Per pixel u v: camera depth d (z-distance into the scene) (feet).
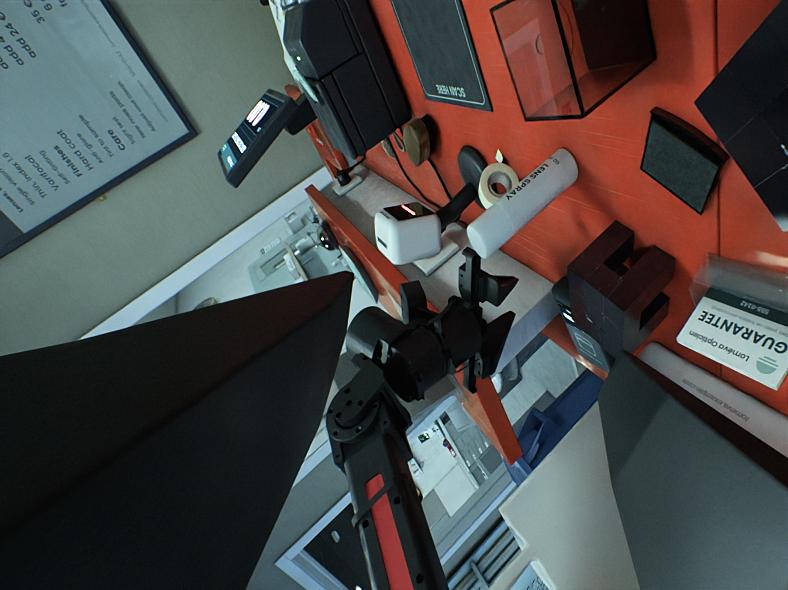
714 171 1.070
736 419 1.379
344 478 7.679
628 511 0.220
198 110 4.939
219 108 5.040
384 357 1.530
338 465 1.327
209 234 5.376
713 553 0.170
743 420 1.368
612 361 1.998
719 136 0.754
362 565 17.082
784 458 0.172
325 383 0.194
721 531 0.168
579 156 1.507
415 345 1.519
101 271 4.906
